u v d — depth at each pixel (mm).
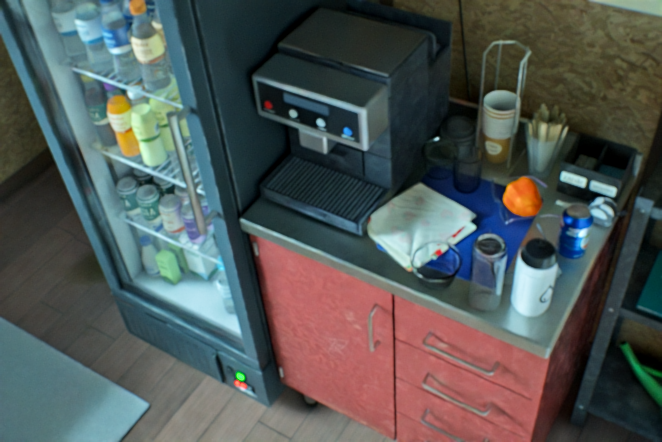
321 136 1616
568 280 1577
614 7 1675
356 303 1783
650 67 1719
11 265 2946
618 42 1723
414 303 1657
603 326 1956
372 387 2007
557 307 1531
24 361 2609
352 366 1993
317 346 2027
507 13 1829
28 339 2675
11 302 2812
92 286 2839
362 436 2326
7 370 2587
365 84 1547
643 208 1649
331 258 1673
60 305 2785
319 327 1954
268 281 1944
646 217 1660
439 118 1869
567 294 1552
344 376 2054
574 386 2395
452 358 1641
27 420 2443
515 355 1577
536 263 1406
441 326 1655
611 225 1683
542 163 1776
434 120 1843
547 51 1837
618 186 1660
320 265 1762
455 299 1564
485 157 1856
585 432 2282
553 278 1443
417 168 1856
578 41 1775
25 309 2783
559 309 1527
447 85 1839
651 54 1698
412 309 1673
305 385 2224
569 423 2307
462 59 1989
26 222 3112
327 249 1688
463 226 1699
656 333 2245
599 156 1715
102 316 2734
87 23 1747
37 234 3058
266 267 1904
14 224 3109
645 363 2297
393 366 1879
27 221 3116
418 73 1657
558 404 2081
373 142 1578
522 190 1671
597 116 1877
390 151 1673
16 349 2648
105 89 2009
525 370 1591
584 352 2255
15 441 2392
